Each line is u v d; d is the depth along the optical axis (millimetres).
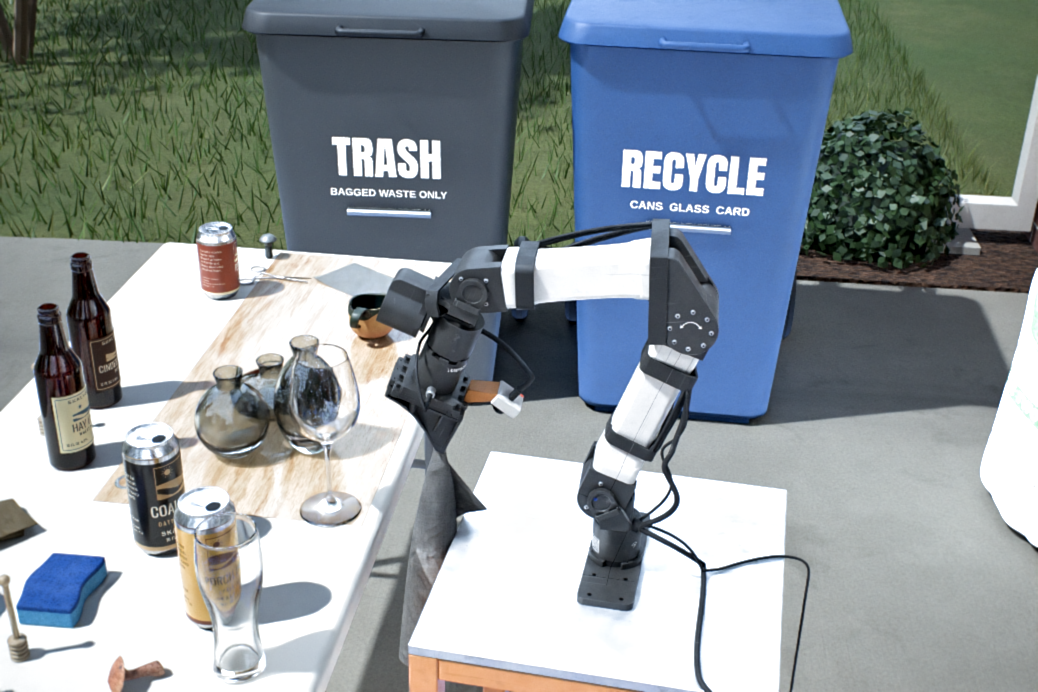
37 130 5195
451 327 1507
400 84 2908
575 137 2979
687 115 2888
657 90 2867
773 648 1515
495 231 3104
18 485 1684
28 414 1844
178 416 1846
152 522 1525
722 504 1778
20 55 6382
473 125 2950
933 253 4169
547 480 1822
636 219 3034
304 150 3001
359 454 1766
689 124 2898
